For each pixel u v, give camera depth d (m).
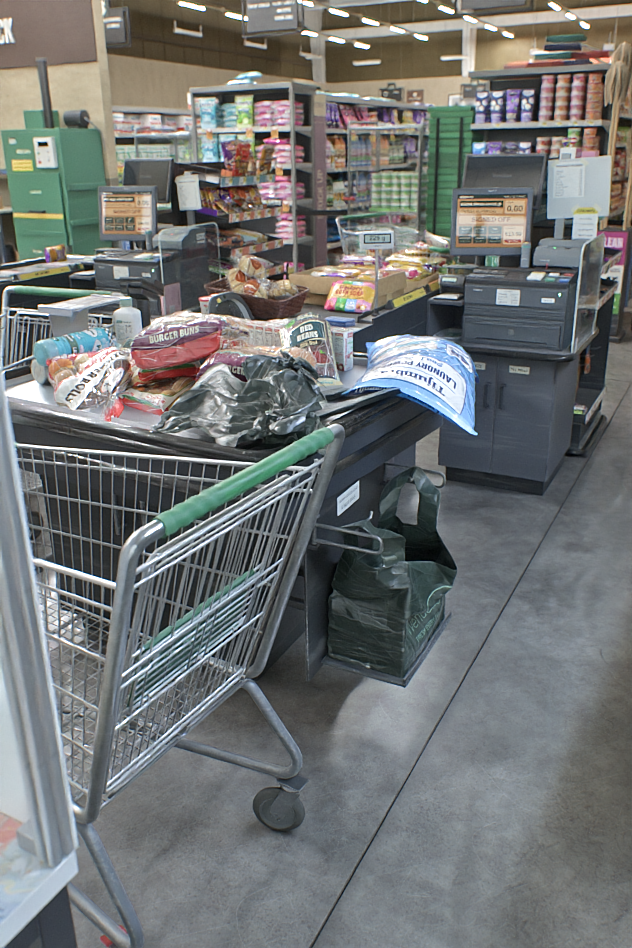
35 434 2.074
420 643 2.058
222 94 8.167
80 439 1.988
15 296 4.133
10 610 0.786
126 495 1.972
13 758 0.931
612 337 6.511
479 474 3.796
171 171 4.526
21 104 9.695
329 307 3.319
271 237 5.231
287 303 3.119
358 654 2.055
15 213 9.347
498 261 3.626
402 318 3.330
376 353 2.405
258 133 8.192
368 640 2.020
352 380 2.366
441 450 3.779
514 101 6.620
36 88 9.519
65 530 2.518
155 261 4.172
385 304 3.311
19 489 0.770
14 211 9.348
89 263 4.434
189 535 1.240
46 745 0.867
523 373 3.480
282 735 1.792
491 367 3.537
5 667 0.822
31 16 9.187
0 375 0.729
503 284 3.396
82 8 8.854
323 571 2.024
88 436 1.958
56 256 4.914
